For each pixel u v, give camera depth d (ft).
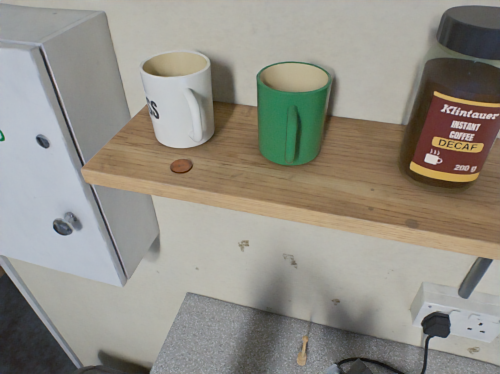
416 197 1.270
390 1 1.353
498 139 1.548
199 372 2.579
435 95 1.092
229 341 2.753
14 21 1.564
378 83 1.562
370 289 2.443
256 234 2.395
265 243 2.429
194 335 2.789
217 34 1.611
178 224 2.543
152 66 1.453
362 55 1.507
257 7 1.494
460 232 1.145
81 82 1.605
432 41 1.401
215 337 2.777
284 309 2.871
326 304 2.682
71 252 2.164
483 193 1.284
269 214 1.284
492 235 1.134
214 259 2.695
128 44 1.756
